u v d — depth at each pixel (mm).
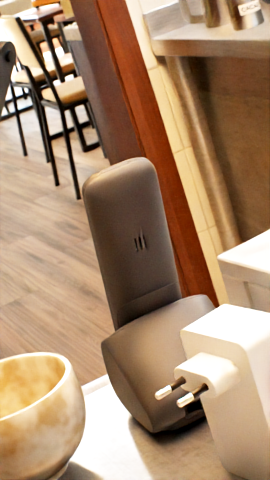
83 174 5252
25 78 5770
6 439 617
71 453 647
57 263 4041
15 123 7215
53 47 5539
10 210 5020
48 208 4844
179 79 2398
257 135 2275
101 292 3597
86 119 6575
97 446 684
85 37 2497
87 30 2468
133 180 652
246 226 2507
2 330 3540
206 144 2441
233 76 2268
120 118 2498
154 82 2453
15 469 624
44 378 700
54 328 3414
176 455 644
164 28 2421
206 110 2456
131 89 2420
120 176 650
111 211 652
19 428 617
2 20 4870
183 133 2501
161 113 2471
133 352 673
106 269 675
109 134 3231
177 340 675
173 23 2428
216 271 2590
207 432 659
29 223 4701
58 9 5553
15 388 707
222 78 2319
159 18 2413
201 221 2553
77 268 3913
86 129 6281
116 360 680
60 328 3398
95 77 2542
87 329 3321
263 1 2249
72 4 2489
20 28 4606
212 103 2413
